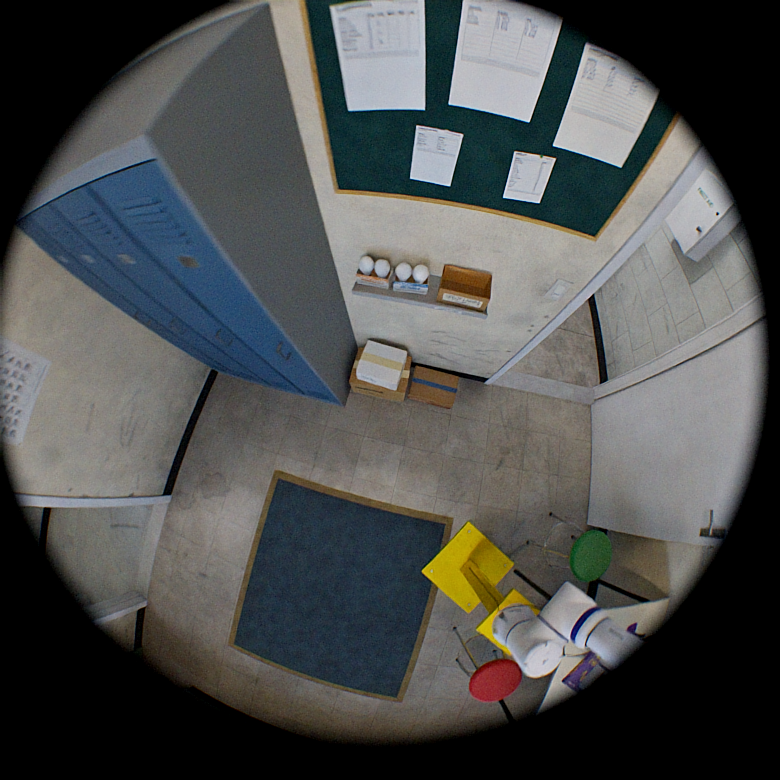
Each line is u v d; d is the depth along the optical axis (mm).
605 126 353
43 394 721
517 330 1198
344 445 1780
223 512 1596
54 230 452
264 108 421
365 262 905
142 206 365
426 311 1261
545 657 491
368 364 1584
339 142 582
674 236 1033
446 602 1318
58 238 497
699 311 955
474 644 1171
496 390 1891
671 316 1182
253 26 271
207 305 743
